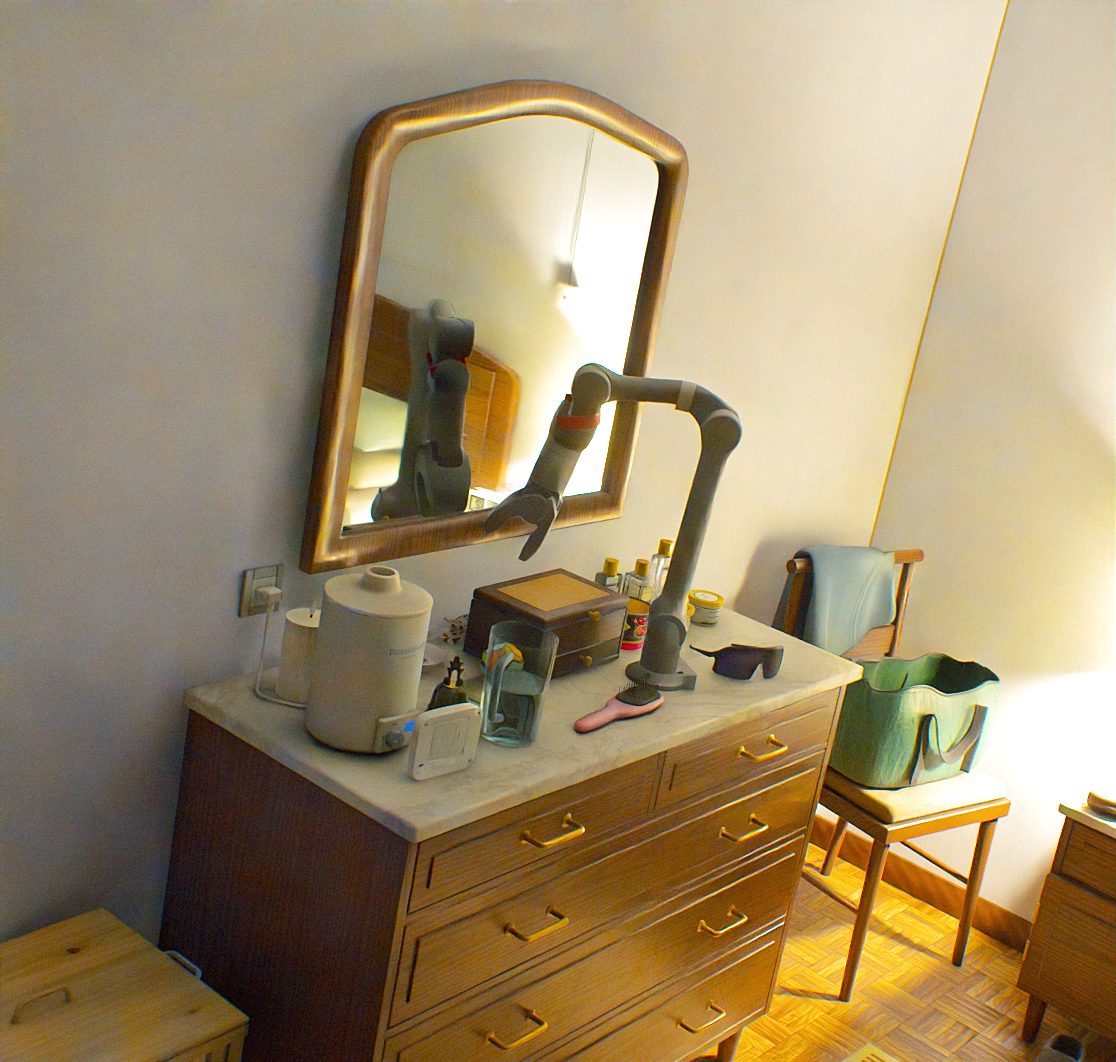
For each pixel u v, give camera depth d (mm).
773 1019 3526
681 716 2723
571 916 2617
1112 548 3743
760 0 3066
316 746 2383
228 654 2569
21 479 2184
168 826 2592
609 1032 2842
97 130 2106
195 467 2398
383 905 2285
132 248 2199
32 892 2429
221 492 2450
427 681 2676
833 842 4142
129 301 2222
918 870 4142
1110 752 3803
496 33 2580
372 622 2311
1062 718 3865
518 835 2428
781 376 3553
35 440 2181
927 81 3611
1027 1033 3621
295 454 2539
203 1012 2287
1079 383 3747
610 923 2729
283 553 2588
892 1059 3460
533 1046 2663
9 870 2384
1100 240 3683
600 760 2508
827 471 3845
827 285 3574
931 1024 3623
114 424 2267
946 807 3622
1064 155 3714
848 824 4125
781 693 2900
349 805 2307
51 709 2344
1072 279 3731
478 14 2539
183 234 2253
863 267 3665
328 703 2361
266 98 2287
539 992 2616
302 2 2283
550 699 2694
